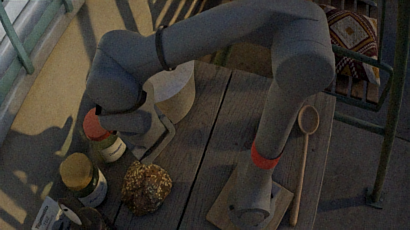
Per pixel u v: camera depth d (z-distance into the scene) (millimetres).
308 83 354
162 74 797
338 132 1684
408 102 1742
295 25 341
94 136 738
